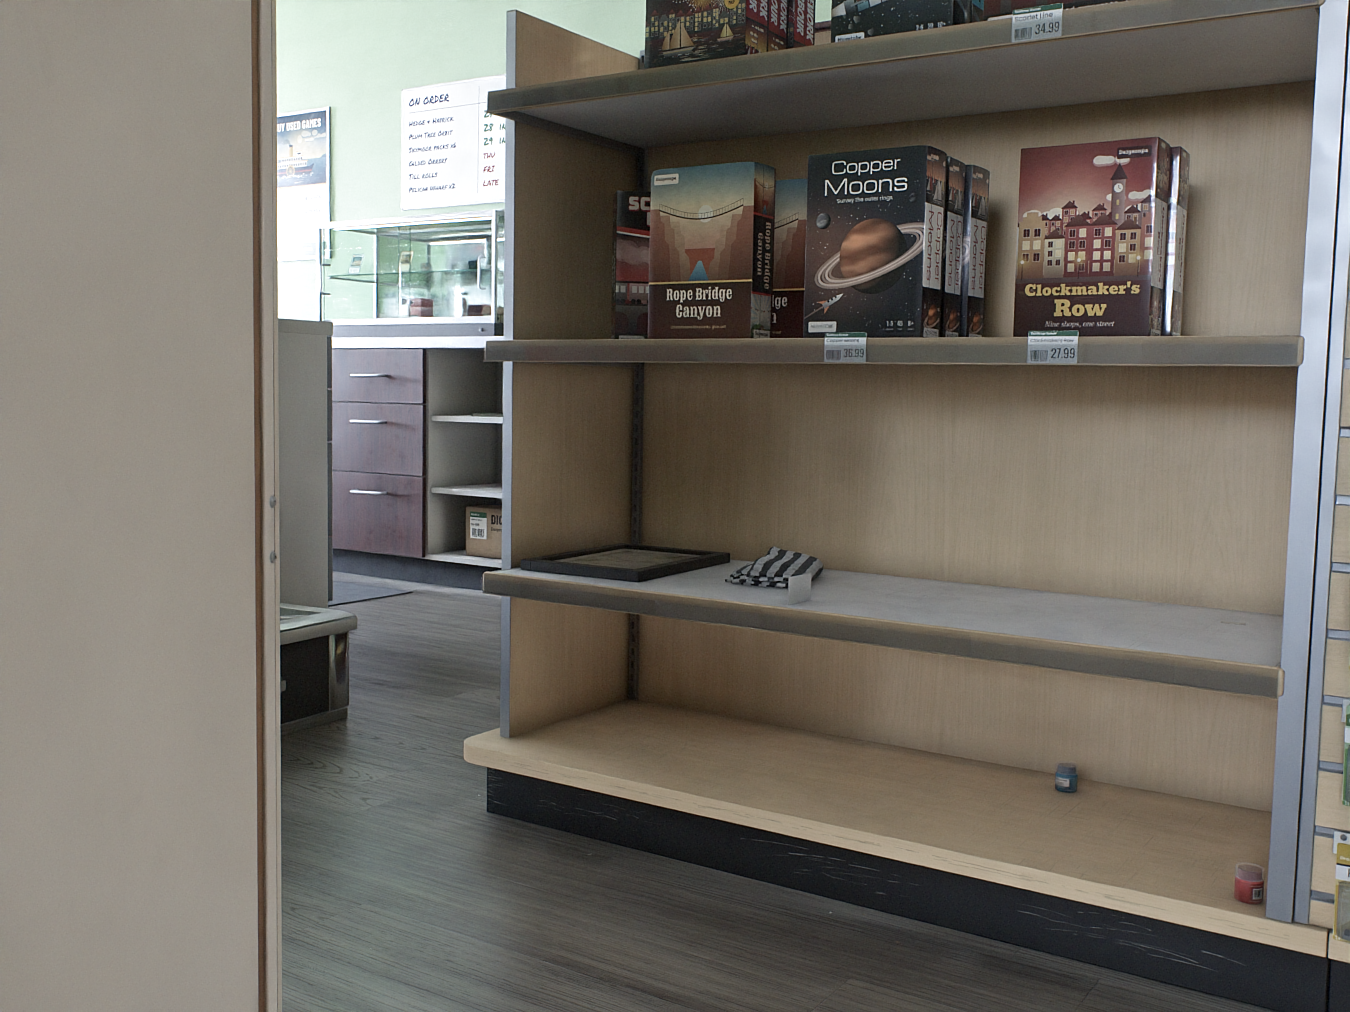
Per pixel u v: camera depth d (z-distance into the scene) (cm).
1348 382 145.2
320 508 368.0
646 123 221.1
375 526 483.6
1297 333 186.3
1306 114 184.0
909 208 174.6
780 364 232.0
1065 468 205.5
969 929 176.5
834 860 187.1
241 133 87.2
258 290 90.9
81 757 71.9
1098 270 169.6
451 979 160.0
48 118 67.3
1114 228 168.2
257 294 90.8
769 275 193.2
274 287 92.4
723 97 200.4
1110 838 179.0
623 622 251.0
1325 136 144.4
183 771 82.5
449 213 463.3
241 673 89.7
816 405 228.6
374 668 334.8
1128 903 160.7
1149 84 186.7
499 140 491.3
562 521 233.0
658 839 203.8
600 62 233.9
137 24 74.9
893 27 176.7
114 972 75.7
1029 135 205.5
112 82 72.7
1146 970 163.9
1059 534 206.7
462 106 500.3
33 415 66.9
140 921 78.2
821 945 172.0
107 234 72.7
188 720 82.9
